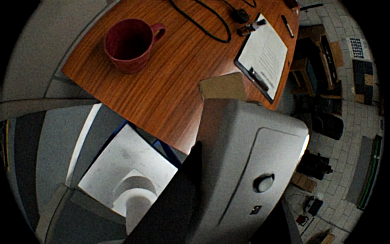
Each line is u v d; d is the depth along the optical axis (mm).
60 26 106
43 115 709
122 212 308
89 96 506
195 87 319
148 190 331
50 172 779
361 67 649
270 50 400
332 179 1334
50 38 100
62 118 823
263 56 388
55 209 513
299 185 1636
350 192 787
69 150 884
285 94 1886
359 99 1108
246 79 376
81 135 925
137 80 267
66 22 114
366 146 770
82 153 946
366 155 710
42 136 723
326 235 657
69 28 136
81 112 903
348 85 1267
